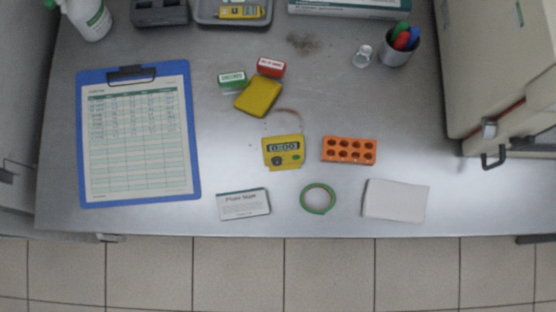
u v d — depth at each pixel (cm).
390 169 104.8
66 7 96.7
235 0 110.5
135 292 185.7
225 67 108.7
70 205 102.3
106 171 103.5
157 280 186.8
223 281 187.2
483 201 103.7
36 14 108.6
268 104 104.3
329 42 110.2
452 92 101.0
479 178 104.7
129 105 106.4
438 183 104.3
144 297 185.4
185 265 188.2
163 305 185.0
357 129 106.4
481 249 190.7
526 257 190.1
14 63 100.5
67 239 134.5
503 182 104.6
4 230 97.9
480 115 87.3
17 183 104.8
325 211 101.0
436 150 105.7
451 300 186.6
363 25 111.2
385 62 108.1
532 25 65.5
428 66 109.5
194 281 187.0
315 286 187.3
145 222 101.9
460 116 96.6
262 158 104.9
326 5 106.5
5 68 96.6
